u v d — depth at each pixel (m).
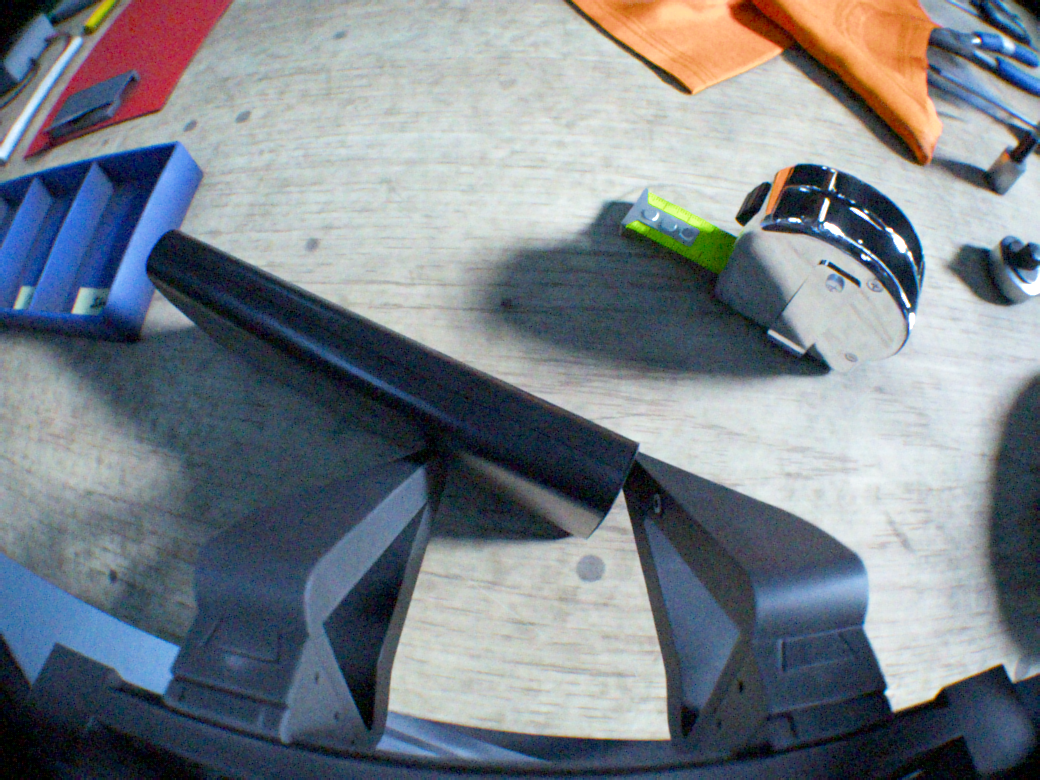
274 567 0.070
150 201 0.196
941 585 0.159
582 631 0.165
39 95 0.279
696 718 0.092
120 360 0.203
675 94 0.231
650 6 0.244
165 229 0.210
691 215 0.199
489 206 0.214
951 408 0.180
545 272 0.204
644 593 0.168
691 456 0.181
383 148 0.227
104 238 0.223
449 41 0.250
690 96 0.231
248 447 0.188
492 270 0.205
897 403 0.182
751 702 0.063
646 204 0.201
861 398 0.184
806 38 0.230
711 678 0.095
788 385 0.187
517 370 0.193
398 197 0.218
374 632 0.101
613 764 0.056
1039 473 0.167
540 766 0.056
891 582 0.162
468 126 0.228
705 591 0.109
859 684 0.058
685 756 0.057
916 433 0.178
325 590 0.074
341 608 0.105
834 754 0.051
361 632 0.101
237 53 0.265
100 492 0.185
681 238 0.196
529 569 0.172
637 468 0.129
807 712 0.057
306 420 0.191
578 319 0.197
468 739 0.275
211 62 0.265
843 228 0.133
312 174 0.225
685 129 0.224
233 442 0.189
